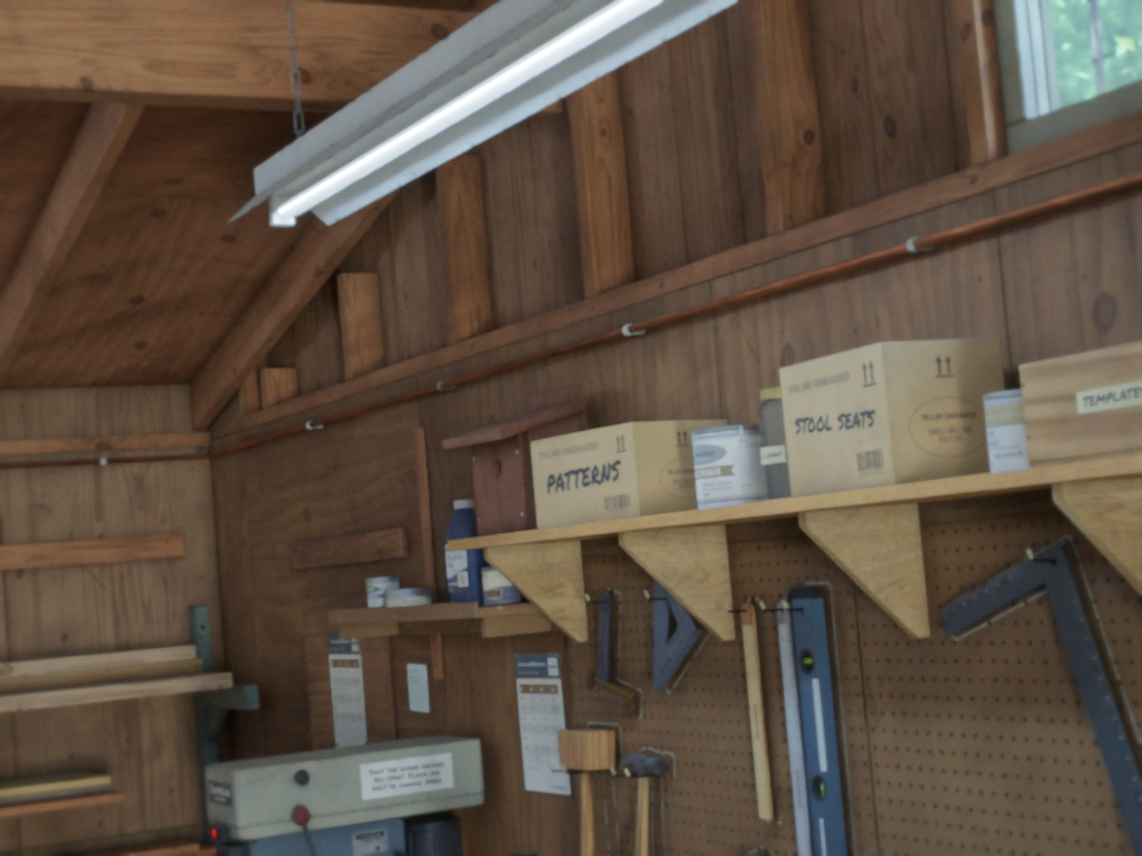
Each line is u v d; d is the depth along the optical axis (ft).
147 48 10.509
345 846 12.459
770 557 9.831
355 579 15.086
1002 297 8.318
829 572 9.384
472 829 13.346
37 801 16.052
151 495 17.904
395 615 12.907
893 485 7.677
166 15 10.582
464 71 7.155
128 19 10.474
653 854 11.001
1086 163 7.838
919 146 9.245
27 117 12.707
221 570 18.061
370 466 14.720
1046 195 8.051
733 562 10.138
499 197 13.260
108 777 16.359
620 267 11.617
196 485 18.122
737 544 10.097
